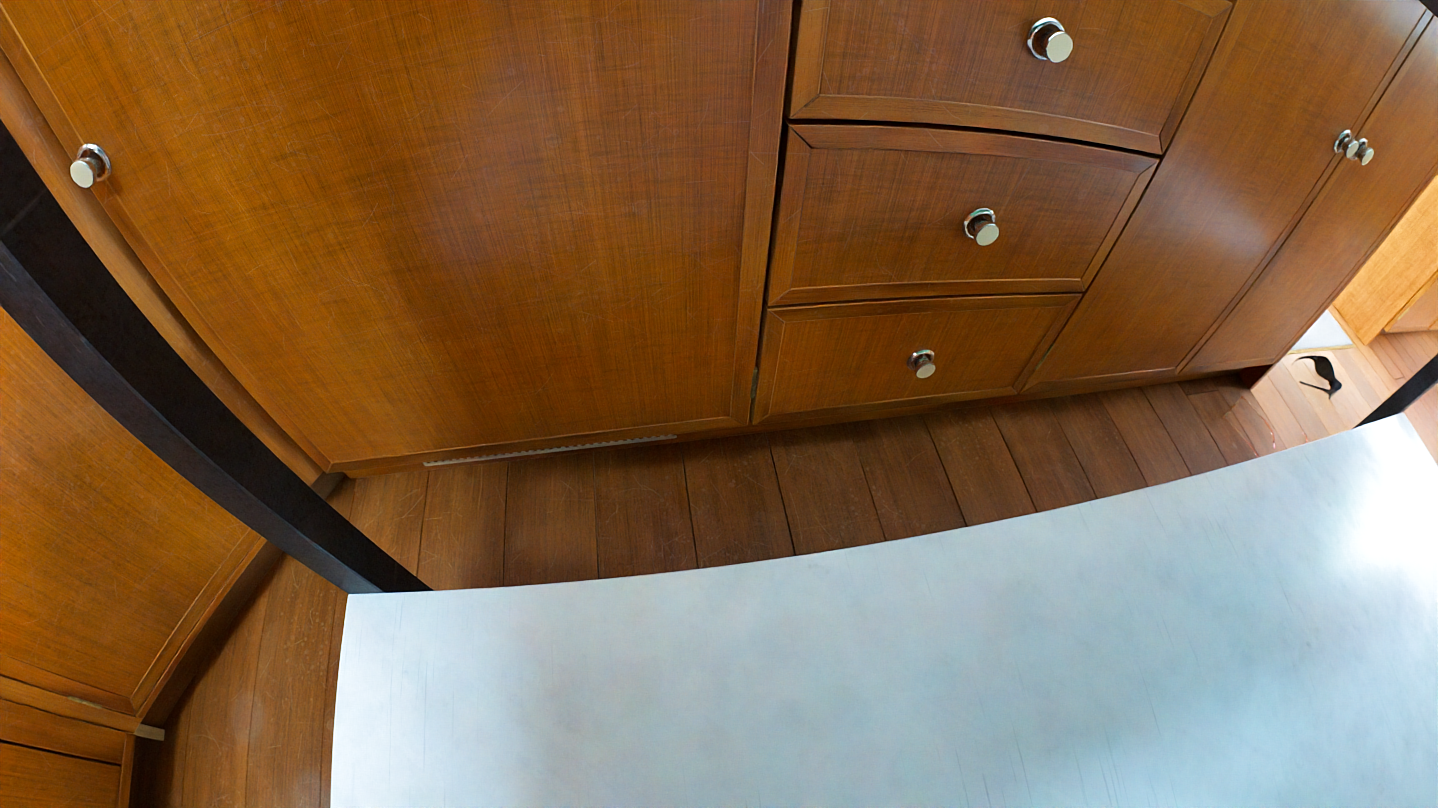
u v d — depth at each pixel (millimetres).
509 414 643
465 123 350
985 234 476
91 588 385
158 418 221
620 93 354
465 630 444
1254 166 421
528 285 489
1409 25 226
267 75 276
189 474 268
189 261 375
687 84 355
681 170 415
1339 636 382
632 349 583
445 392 592
